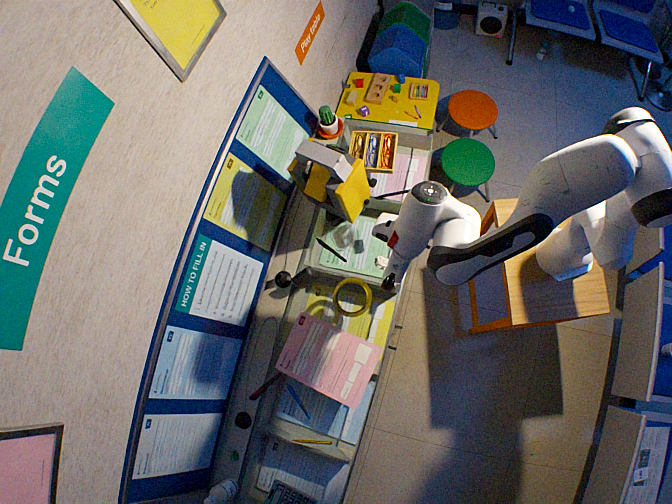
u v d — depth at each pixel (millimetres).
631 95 1911
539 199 486
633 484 999
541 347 1657
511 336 1708
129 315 699
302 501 906
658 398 1098
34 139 398
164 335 812
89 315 585
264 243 1103
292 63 1160
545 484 1445
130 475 711
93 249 572
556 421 1531
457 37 2312
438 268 617
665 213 387
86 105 475
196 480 922
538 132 1980
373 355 1004
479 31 2232
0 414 386
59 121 434
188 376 887
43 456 467
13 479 390
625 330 1168
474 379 1690
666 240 1243
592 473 1069
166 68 631
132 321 711
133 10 482
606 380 1523
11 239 396
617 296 1625
